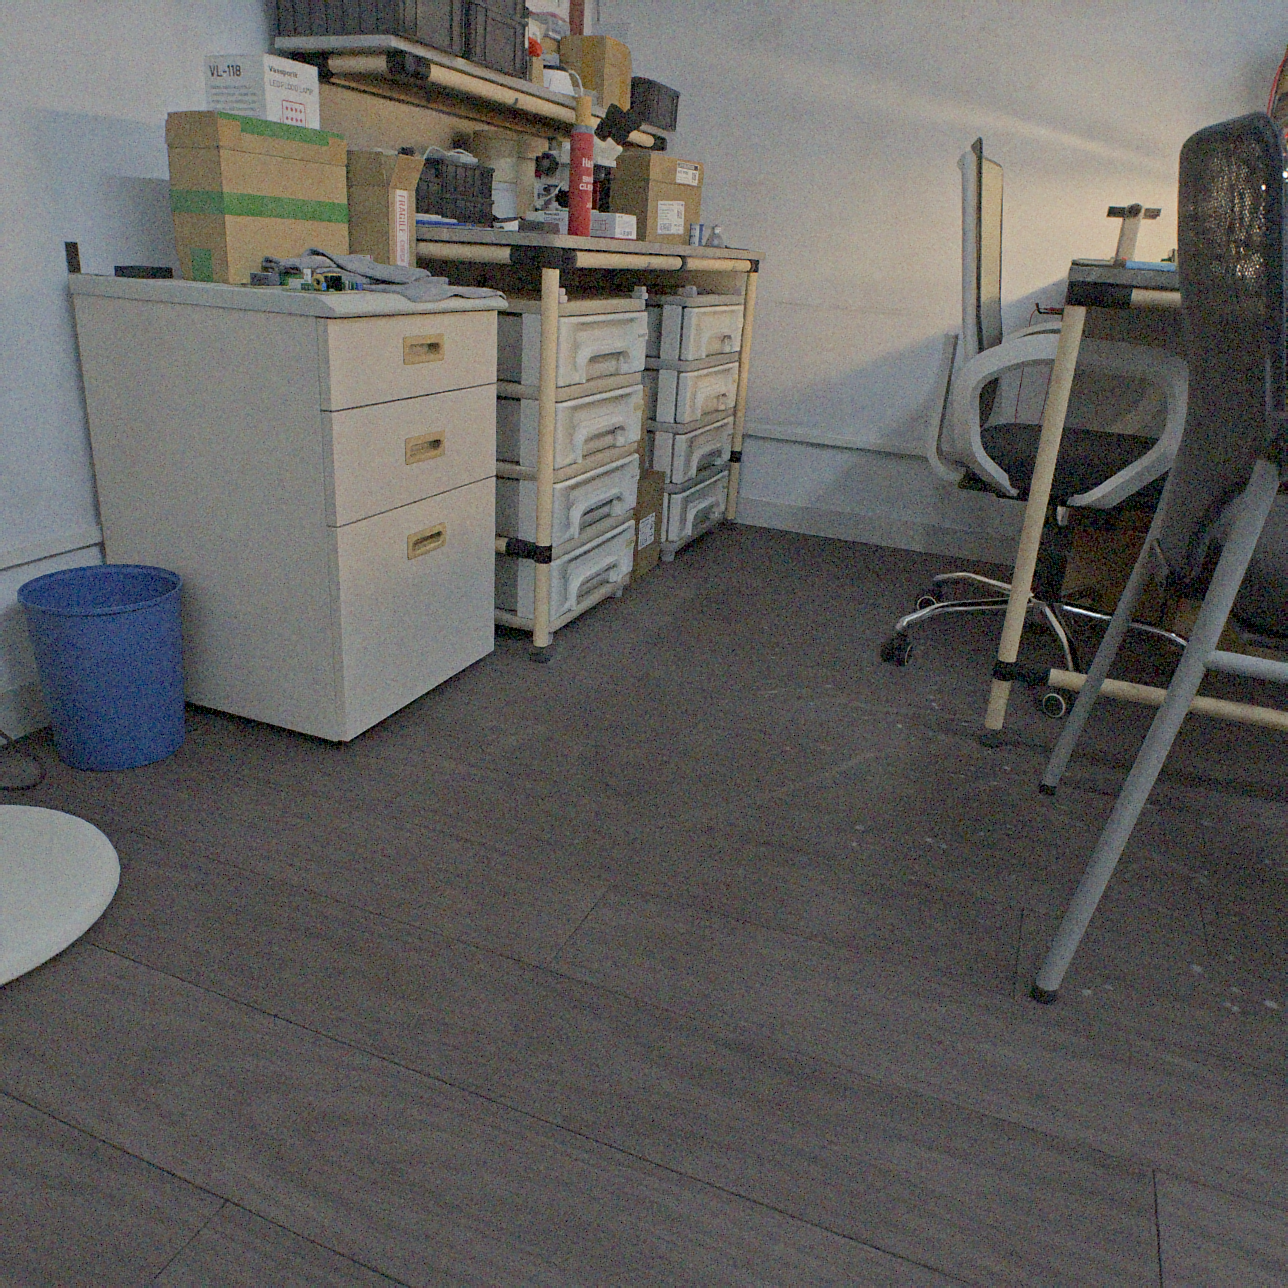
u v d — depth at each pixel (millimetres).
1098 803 1531
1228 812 1528
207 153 1404
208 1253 775
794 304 2774
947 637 2186
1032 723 1792
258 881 1226
